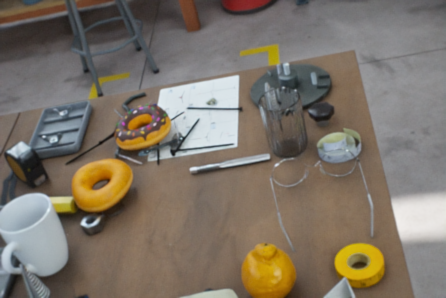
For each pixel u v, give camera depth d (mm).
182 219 1063
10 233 964
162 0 3873
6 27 4092
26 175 1199
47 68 3541
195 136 1228
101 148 1269
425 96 2612
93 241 1071
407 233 2096
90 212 1107
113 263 1022
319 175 1069
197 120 1260
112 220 1101
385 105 2626
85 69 3392
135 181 1167
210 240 1013
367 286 879
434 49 2848
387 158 2385
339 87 1245
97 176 1134
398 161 2360
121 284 985
